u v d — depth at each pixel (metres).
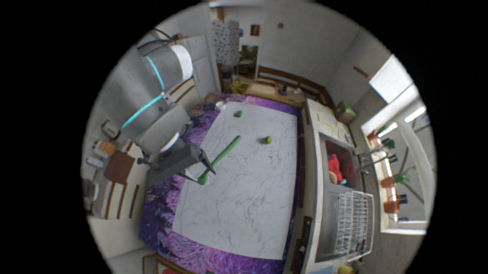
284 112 0.900
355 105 0.678
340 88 0.882
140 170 0.678
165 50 0.064
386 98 0.287
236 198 0.577
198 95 1.309
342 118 0.759
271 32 0.632
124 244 0.352
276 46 0.836
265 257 0.473
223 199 0.565
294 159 0.719
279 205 0.594
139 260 0.401
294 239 0.622
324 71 1.004
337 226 0.456
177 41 0.400
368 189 0.523
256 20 1.162
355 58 0.462
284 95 1.093
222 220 0.522
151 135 0.085
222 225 0.512
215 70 1.321
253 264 0.450
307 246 0.452
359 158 0.659
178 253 0.397
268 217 0.562
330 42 0.531
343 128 0.789
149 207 0.453
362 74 0.301
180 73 0.122
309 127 0.795
